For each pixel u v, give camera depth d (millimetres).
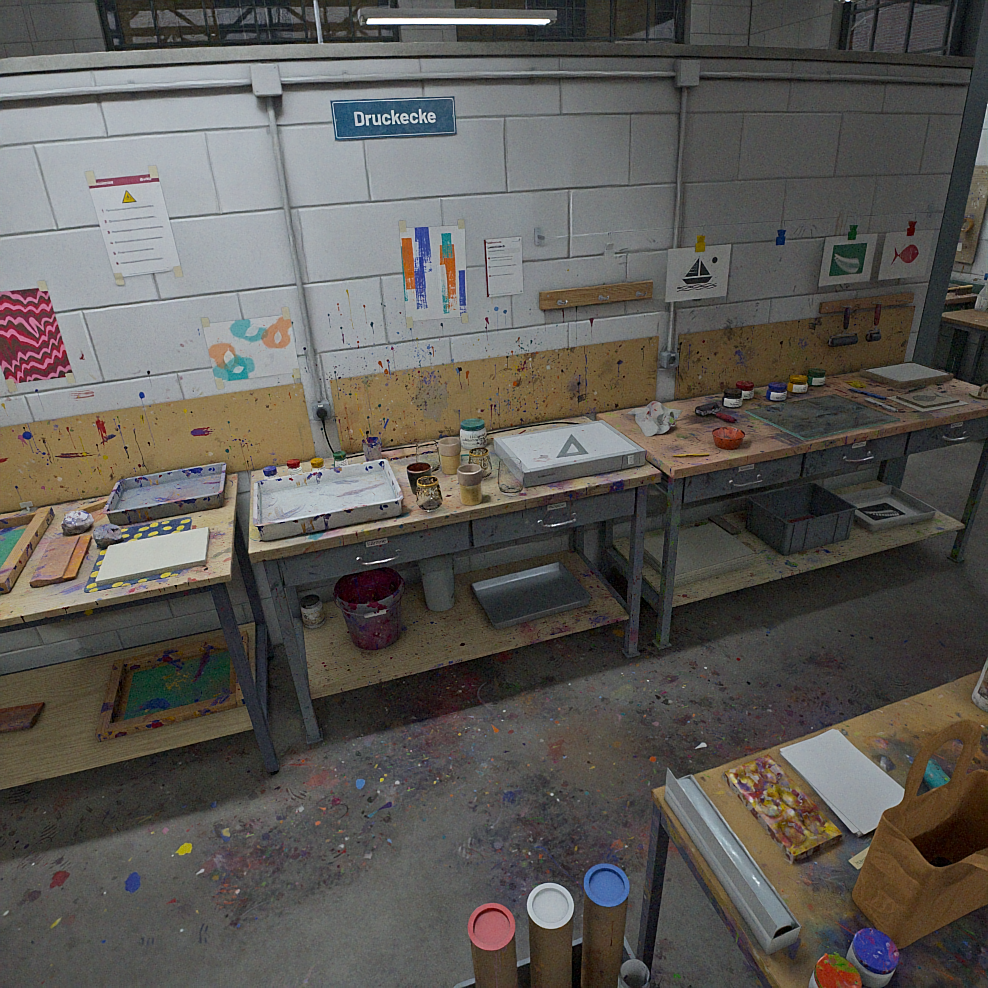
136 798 2170
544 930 1155
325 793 2166
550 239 2484
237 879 1899
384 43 2035
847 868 1096
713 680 2550
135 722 2154
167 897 1852
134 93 1892
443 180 2277
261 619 2691
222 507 2222
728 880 1059
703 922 1725
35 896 1857
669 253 2585
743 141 2554
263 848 1989
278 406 2424
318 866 1930
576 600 2715
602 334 2721
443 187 2287
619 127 2385
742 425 2655
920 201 2938
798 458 2537
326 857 1956
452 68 2135
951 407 2734
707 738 2294
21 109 1822
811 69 2513
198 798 2164
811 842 1126
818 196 2763
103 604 1763
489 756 2277
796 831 1159
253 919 1789
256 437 2447
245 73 1962
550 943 1171
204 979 1646
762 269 2828
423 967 1660
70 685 2380
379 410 2554
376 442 2440
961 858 1072
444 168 2261
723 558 2837
